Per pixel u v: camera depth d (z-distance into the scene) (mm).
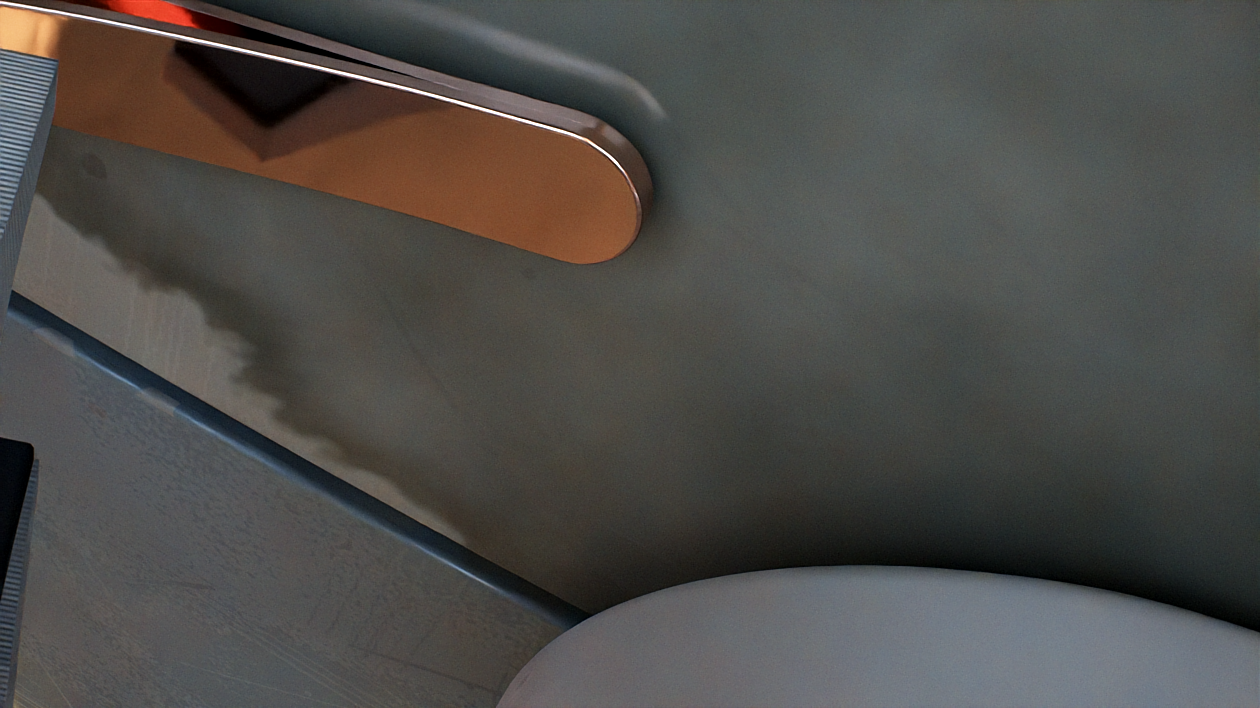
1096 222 74
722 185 82
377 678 143
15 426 138
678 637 91
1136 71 67
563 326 96
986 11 68
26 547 85
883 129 75
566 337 96
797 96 76
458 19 81
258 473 125
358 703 150
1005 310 80
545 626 123
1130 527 88
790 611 87
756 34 74
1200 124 68
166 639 159
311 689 152
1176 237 73
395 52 85
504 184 84
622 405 99
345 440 115
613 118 82
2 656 79
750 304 88
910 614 83
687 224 85
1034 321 80
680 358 93
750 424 95
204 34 83
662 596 97
